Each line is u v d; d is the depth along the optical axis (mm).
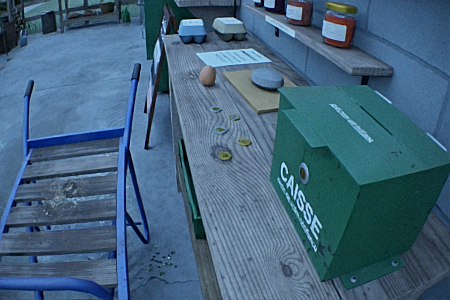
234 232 410
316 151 336
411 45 455
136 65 1435
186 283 1199
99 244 774
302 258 373
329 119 348
